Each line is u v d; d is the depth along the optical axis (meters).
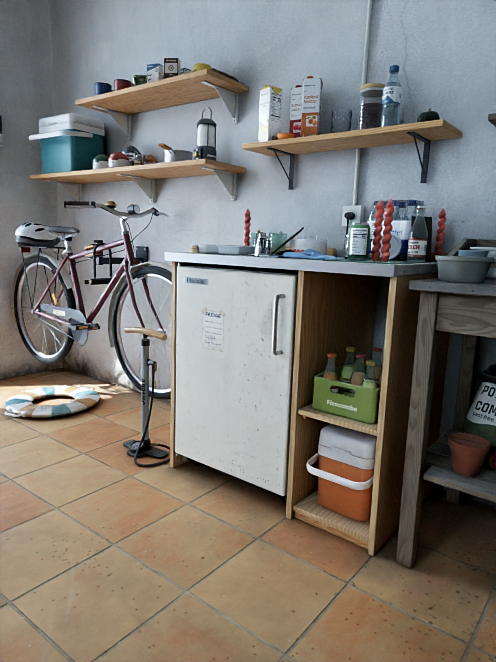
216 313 1.826
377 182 2.006
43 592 1.347
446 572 1.489
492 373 1.672
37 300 3.397
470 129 1.777
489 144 1.746
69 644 1.182
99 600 1.323
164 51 2.640
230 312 1.784
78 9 3.034
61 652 1.162
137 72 2.786
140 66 2.767
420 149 1.889
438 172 1.859
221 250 1.850
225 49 2.395
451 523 1.752
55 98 3.290
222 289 1.795
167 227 2.788
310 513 1.689
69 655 1.152
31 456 2.160
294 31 2.159
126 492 1.879
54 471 2.029
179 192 2.696
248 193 2.410
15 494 1.843
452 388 1.916
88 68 3.045
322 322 1.721
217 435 1.897
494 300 1.278
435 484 2.001
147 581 1.400
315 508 1.720
